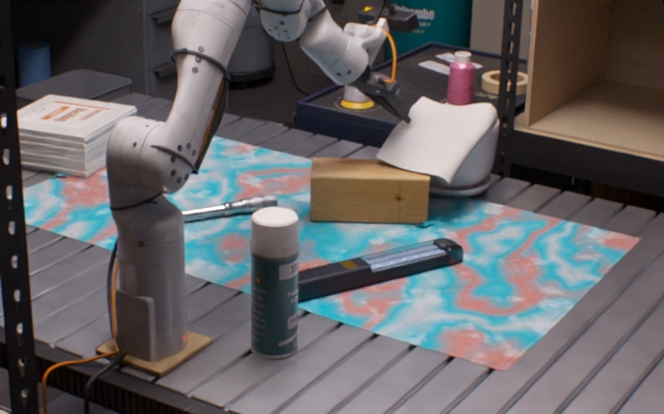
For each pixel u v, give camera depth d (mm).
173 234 1775
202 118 1756
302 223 2301
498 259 2176
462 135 2322
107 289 1887
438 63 3149
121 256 1791
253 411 1724
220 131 2745
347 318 1971
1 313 1969
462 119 2368
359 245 2219
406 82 3002
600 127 2624
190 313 1979
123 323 1825
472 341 1911
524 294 2057
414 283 2086
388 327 1947
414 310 1999
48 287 2053
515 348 1894
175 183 1731
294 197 2412
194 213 2288
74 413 2914
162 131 1715
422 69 3101
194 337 1890
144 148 1712
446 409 1742
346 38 2189
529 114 2611
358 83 2242
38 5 5006
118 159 1732
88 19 4886
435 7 5128
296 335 1864
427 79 3027
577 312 2004
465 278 2107
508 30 2553
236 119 2822
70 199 2385
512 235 2269
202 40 1750
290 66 6160
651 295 2063
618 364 1857
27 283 1357
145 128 1730
